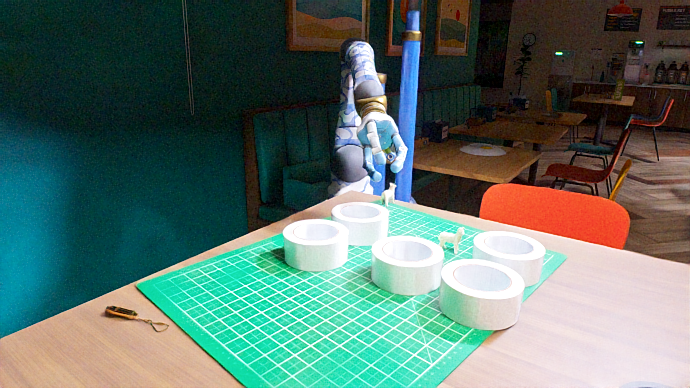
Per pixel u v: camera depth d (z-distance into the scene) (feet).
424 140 8.352
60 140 5.163
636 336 1.808
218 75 6.931
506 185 4.336
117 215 5.958
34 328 1.799
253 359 1.644
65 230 5.407
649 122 19.635
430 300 2.067
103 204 5.763
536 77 32.835
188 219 6.977
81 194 5.495
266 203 7.721
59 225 5.334
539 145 14.009
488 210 4.404
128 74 5.712
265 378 1.547
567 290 2.181
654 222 11.443
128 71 5.703
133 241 6.234
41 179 5.065
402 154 2.863
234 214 7.794
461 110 14.982
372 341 1.762
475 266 2.089
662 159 19.043
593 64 29.596
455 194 8.033
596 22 29.651
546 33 31.681
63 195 5.311
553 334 1.828
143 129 6.043
